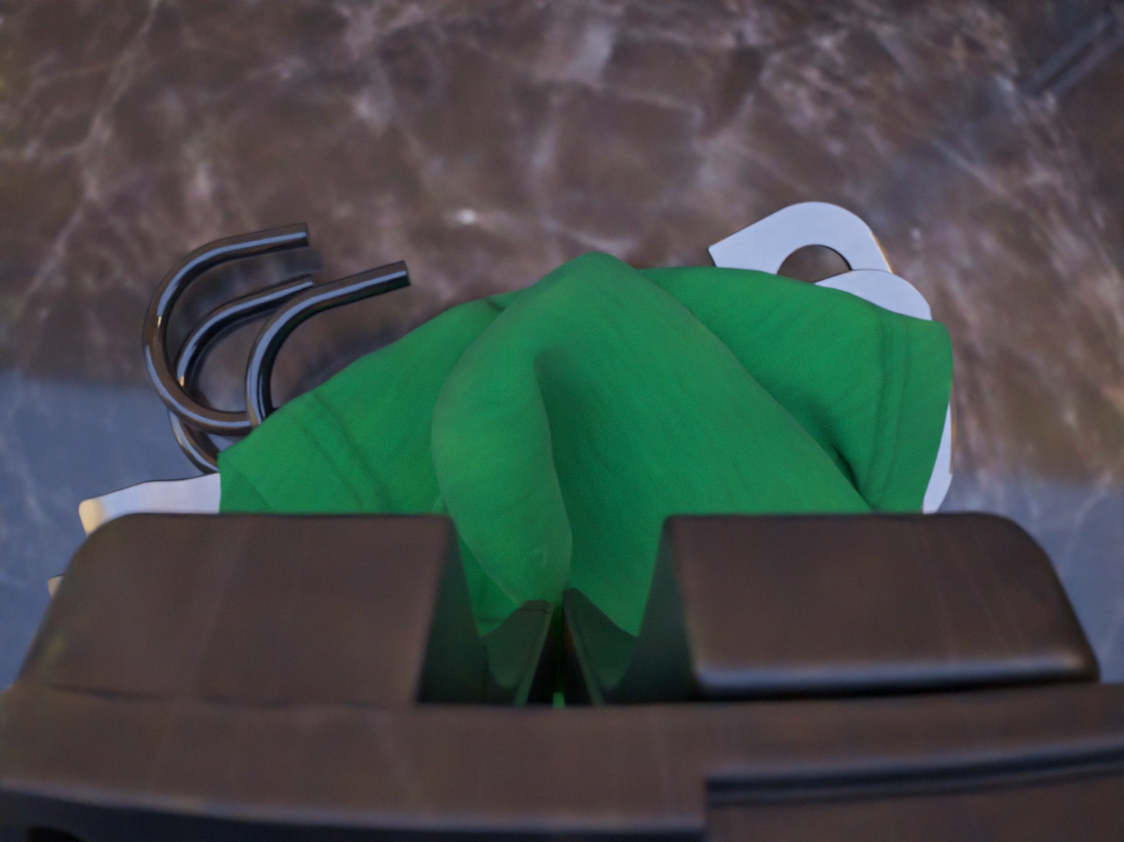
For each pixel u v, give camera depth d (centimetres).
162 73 20.4
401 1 20.9
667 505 15.6
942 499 18.4
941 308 20.6
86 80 20.3
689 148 20.8
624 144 20.7
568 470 15.9
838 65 21.3
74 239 19.8
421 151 20.4
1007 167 21.2
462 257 20.2
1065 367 20.6
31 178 19.9
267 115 20.4
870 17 21.5
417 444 17.0
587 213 20.4
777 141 20.9
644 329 14.7
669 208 20.5
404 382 17.2
